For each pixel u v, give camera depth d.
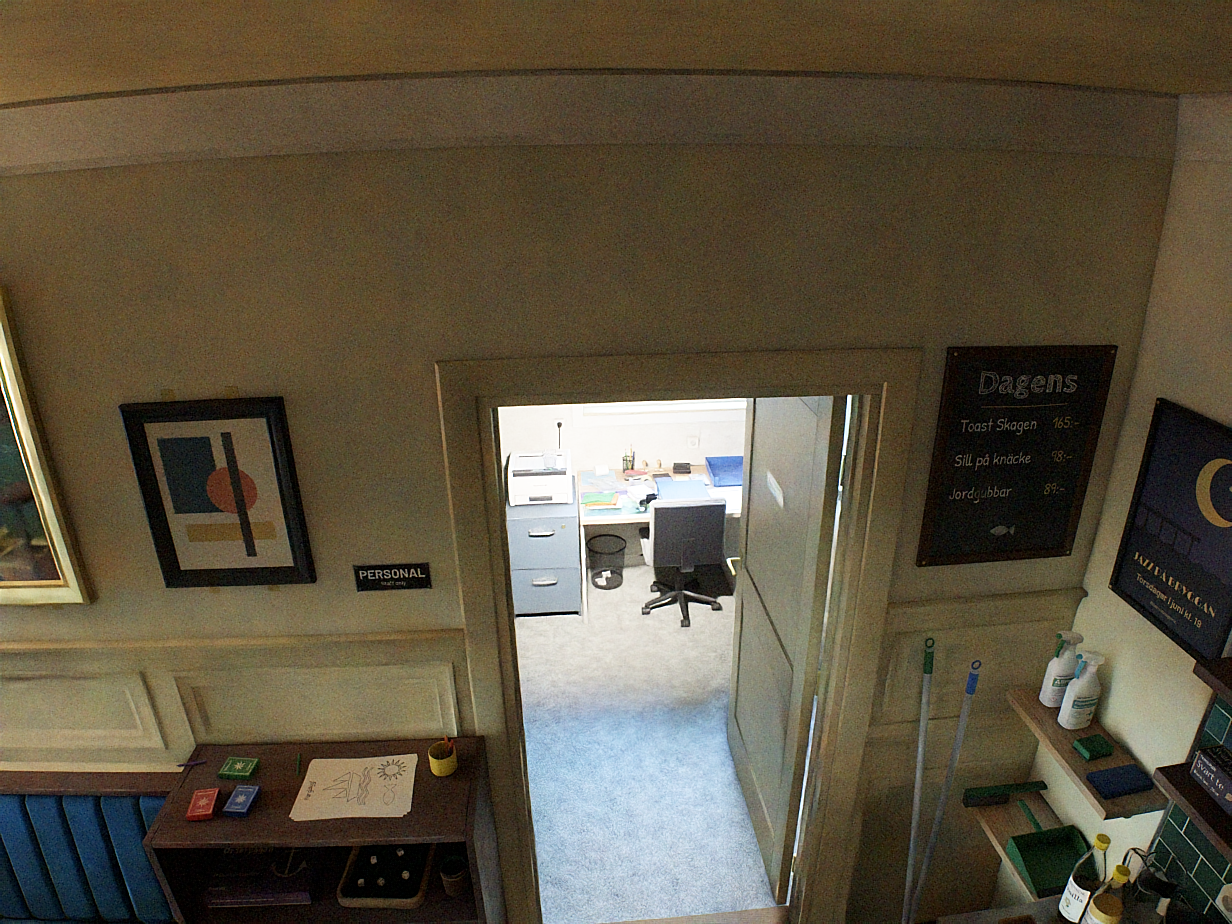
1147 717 1.884
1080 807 2.158
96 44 0.873
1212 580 1.661
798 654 2.402
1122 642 1.986
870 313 1.796
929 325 1.819
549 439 4.815
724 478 4.746
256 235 1.607
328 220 1.611
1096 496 2.048
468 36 1.025
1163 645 1.829
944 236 1.741
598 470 4.771
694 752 3.542
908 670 2.209
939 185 1.695
